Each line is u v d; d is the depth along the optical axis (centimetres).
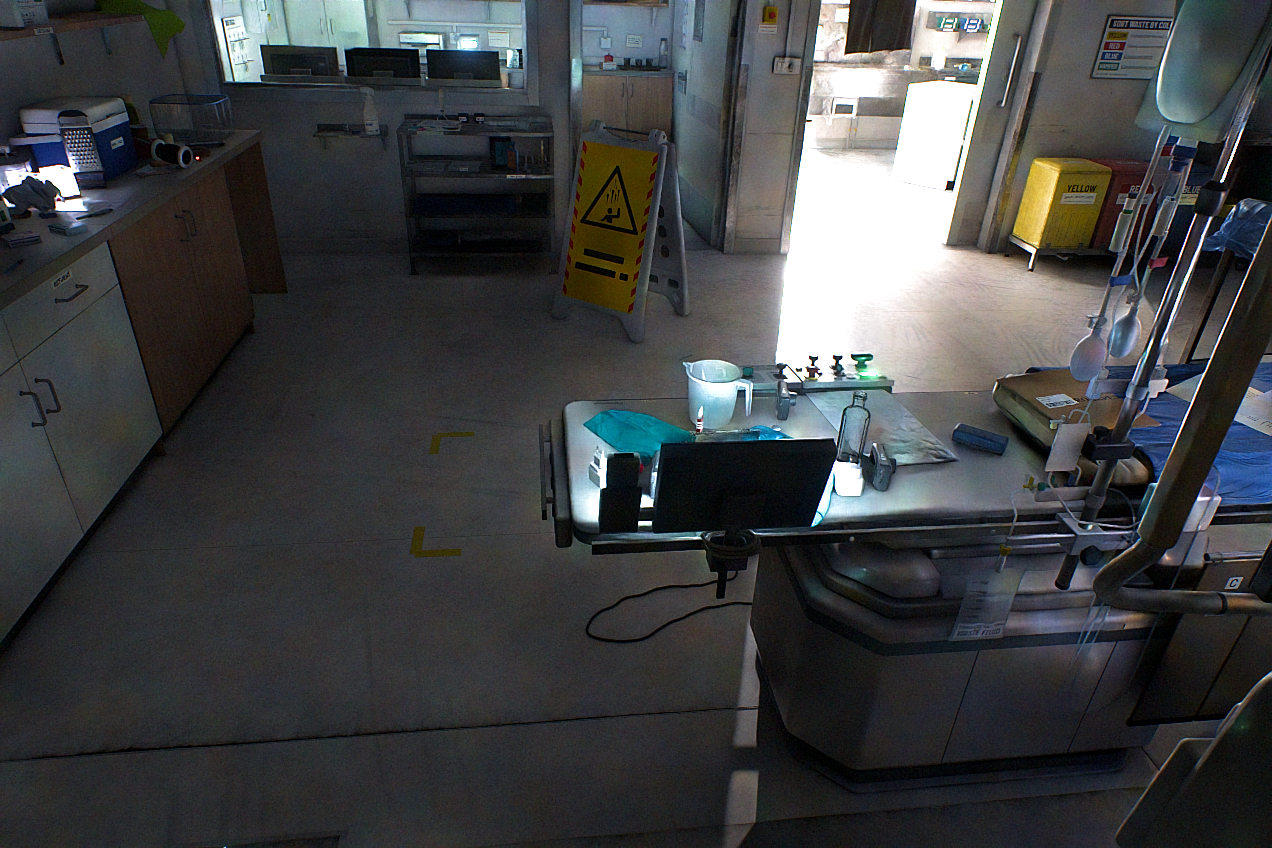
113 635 228.3
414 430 334.3
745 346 422.5
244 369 377.8
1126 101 542.7
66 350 244.2
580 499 156.2
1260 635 170.8
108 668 217.7
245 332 413.0
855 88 845.7
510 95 493.7
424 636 232.3
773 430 182.3
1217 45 105.9
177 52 462.3
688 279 511.8
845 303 484.1
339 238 524.6
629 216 407.9
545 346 413.3
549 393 367.8
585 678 220.7
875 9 338.5
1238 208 316.7
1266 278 84.2
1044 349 433.5
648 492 159.2
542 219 534.7
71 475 245.0
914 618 168.8
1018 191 565.1
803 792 192.3
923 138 756.5
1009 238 573.4
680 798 189.7
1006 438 177.2
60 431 240.0
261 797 186.1
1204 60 107.2
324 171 503.6
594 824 183.2
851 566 171.4
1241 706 58.8
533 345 413.8
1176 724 214.2
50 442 234.9
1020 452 178.1
